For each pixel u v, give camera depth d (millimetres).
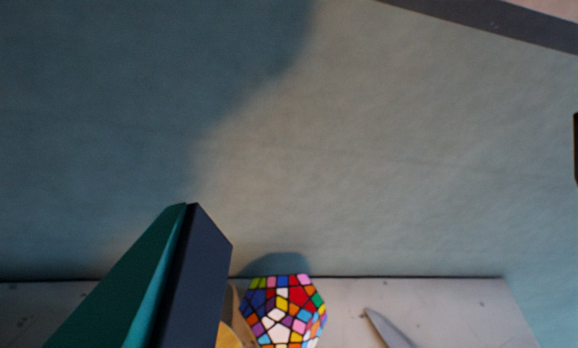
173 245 74
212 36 295
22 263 432
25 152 335
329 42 317
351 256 560
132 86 311
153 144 354
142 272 69
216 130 356
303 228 490
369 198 473
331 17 302
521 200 541
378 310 580
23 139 326
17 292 439
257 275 546
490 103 400
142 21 278
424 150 431
